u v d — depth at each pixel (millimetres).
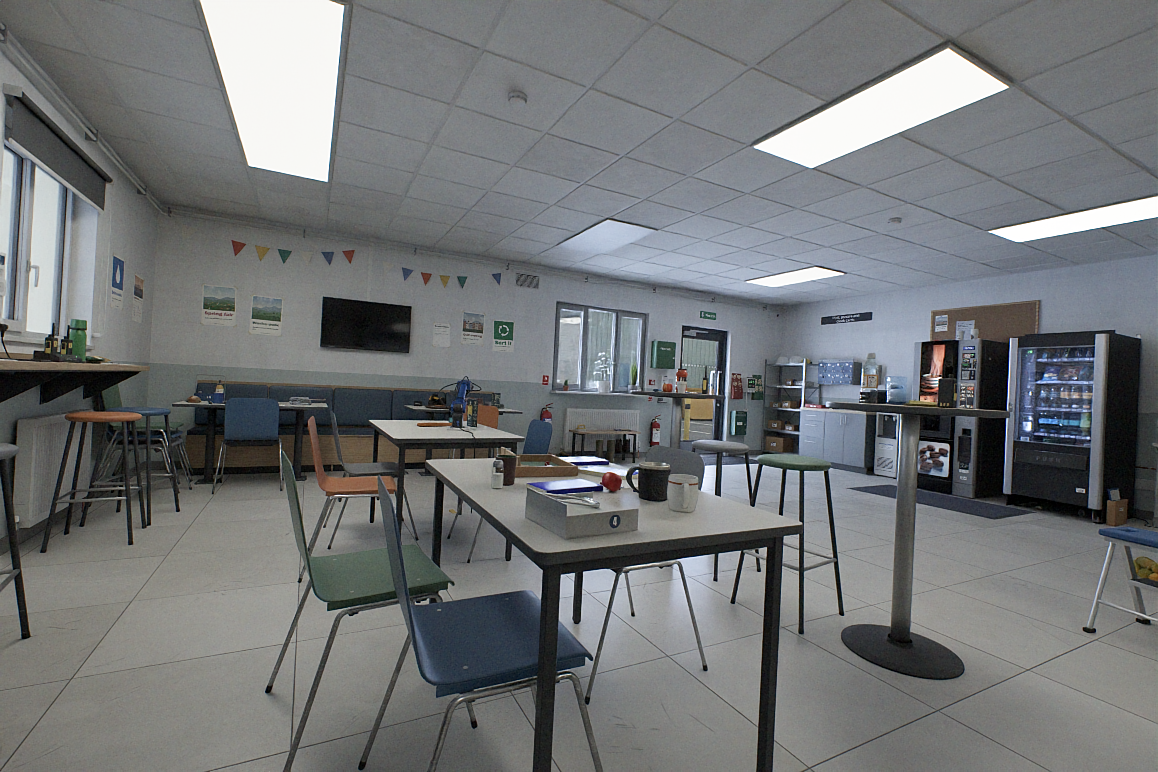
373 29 2434
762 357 9158
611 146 3495
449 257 6546
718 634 2271
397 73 2777
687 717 1682
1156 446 4680
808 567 2387
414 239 6102
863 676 1985
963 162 3486
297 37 2492
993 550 3813
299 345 5782
